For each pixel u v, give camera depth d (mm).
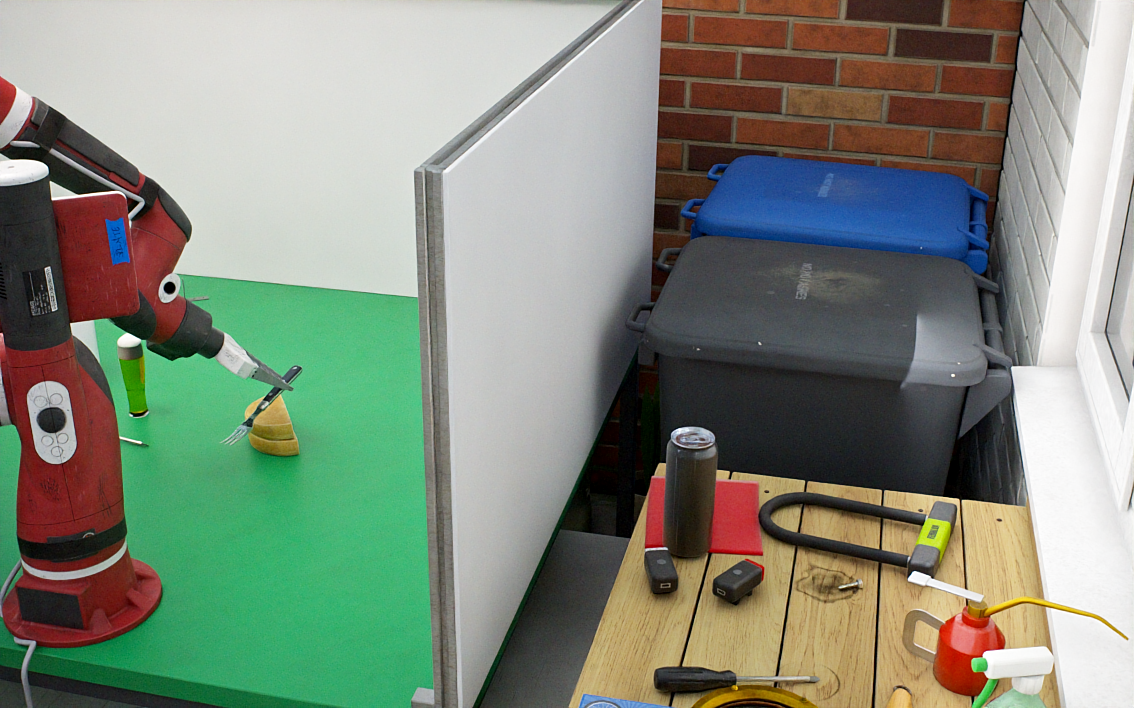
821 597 1653
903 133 2957
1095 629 1419
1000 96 2876
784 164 2856
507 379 1584
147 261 1928
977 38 2837
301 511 1992
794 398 2041
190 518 1966
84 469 1644
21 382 1582
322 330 2632
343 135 2691
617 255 2248
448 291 1321
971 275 2288
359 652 1676
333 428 2244
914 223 2511
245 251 2851
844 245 2496
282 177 2760
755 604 1636
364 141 2687
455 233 1314
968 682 1465
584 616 2606
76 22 2720
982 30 2832
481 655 1597
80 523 1652
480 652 1591
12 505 1988
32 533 1649
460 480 1426
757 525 1805
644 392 3188
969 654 1451
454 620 1486
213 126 2747
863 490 1902
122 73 2744
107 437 1681
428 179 1284
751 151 3053
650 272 2647
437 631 1497
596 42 1894
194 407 2307
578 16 2488
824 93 2960
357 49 2611
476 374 1445
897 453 2043
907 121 2942
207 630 1711
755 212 2565
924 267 2280
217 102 2723
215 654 1665
